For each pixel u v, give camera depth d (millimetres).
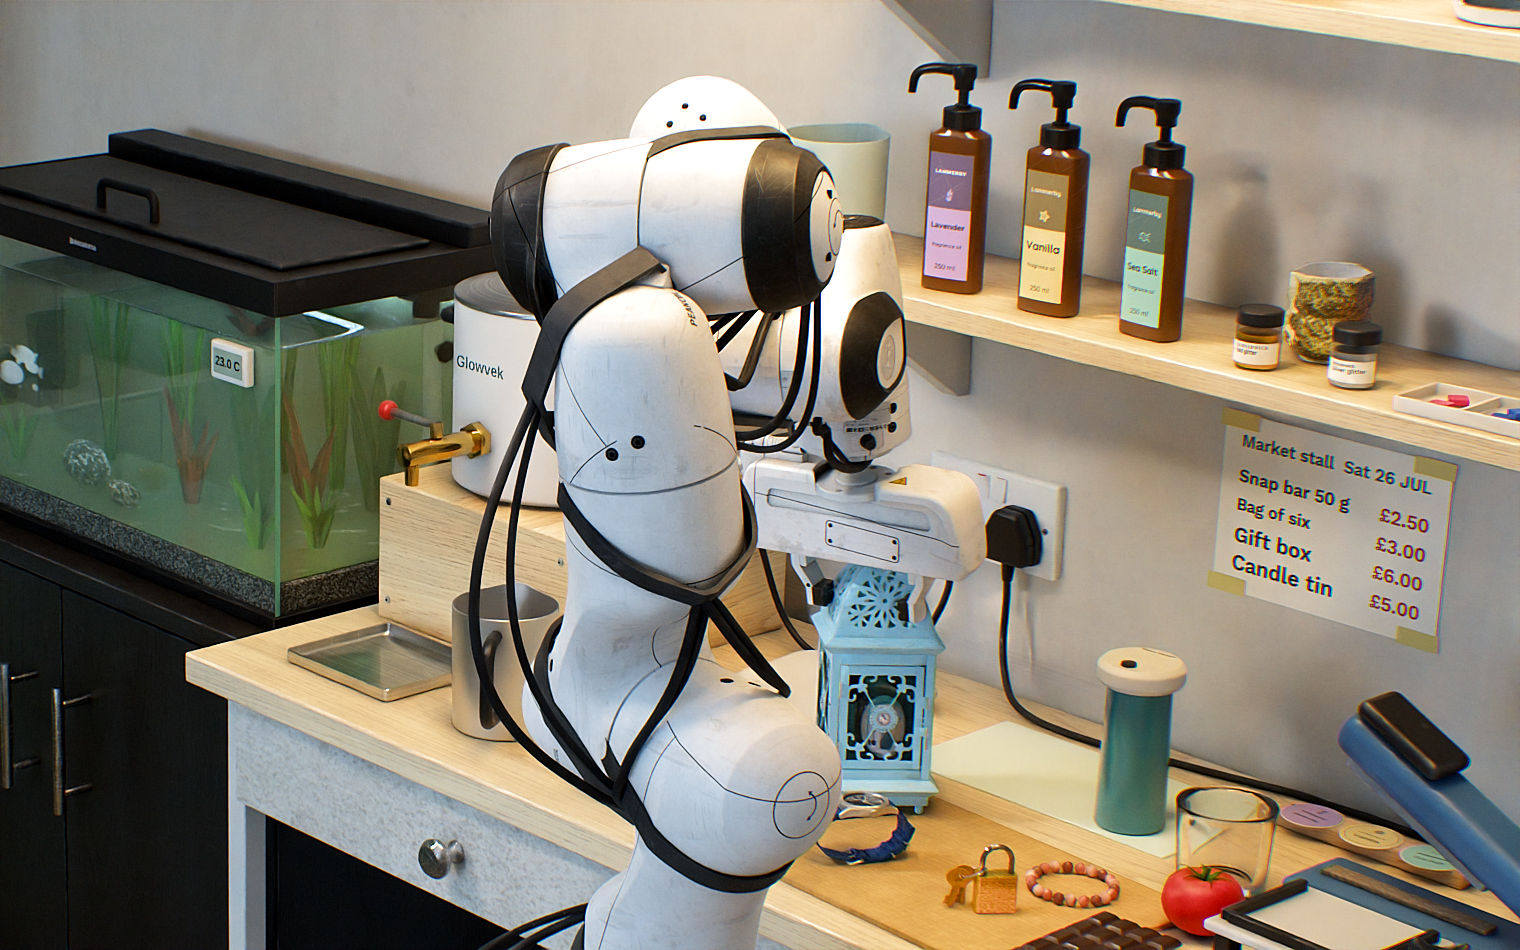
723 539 2015
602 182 2023
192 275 3142
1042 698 2900
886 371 2404
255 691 2901
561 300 1996
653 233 2007
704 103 2102
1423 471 2560
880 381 2395
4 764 3414
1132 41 2698
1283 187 2613
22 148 3959
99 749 3353
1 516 3481
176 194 3396
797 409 2401
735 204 1994
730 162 2009
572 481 2010
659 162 2020
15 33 3925
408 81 3397
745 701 2028
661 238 2005
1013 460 2876
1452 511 2550
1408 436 2353
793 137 2816
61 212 3336
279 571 3139
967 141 2662
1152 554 2779
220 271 3107
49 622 3380
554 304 1998
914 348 2837
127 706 3299
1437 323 2530
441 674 2920
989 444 2893
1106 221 2752
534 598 2816
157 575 3281
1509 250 2472
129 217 3284
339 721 2816
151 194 3257
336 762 2850
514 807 2658
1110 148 2735
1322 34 2347
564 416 2000
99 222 3293
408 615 3041
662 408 1969
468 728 2776
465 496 2981
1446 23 2273
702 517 1999
